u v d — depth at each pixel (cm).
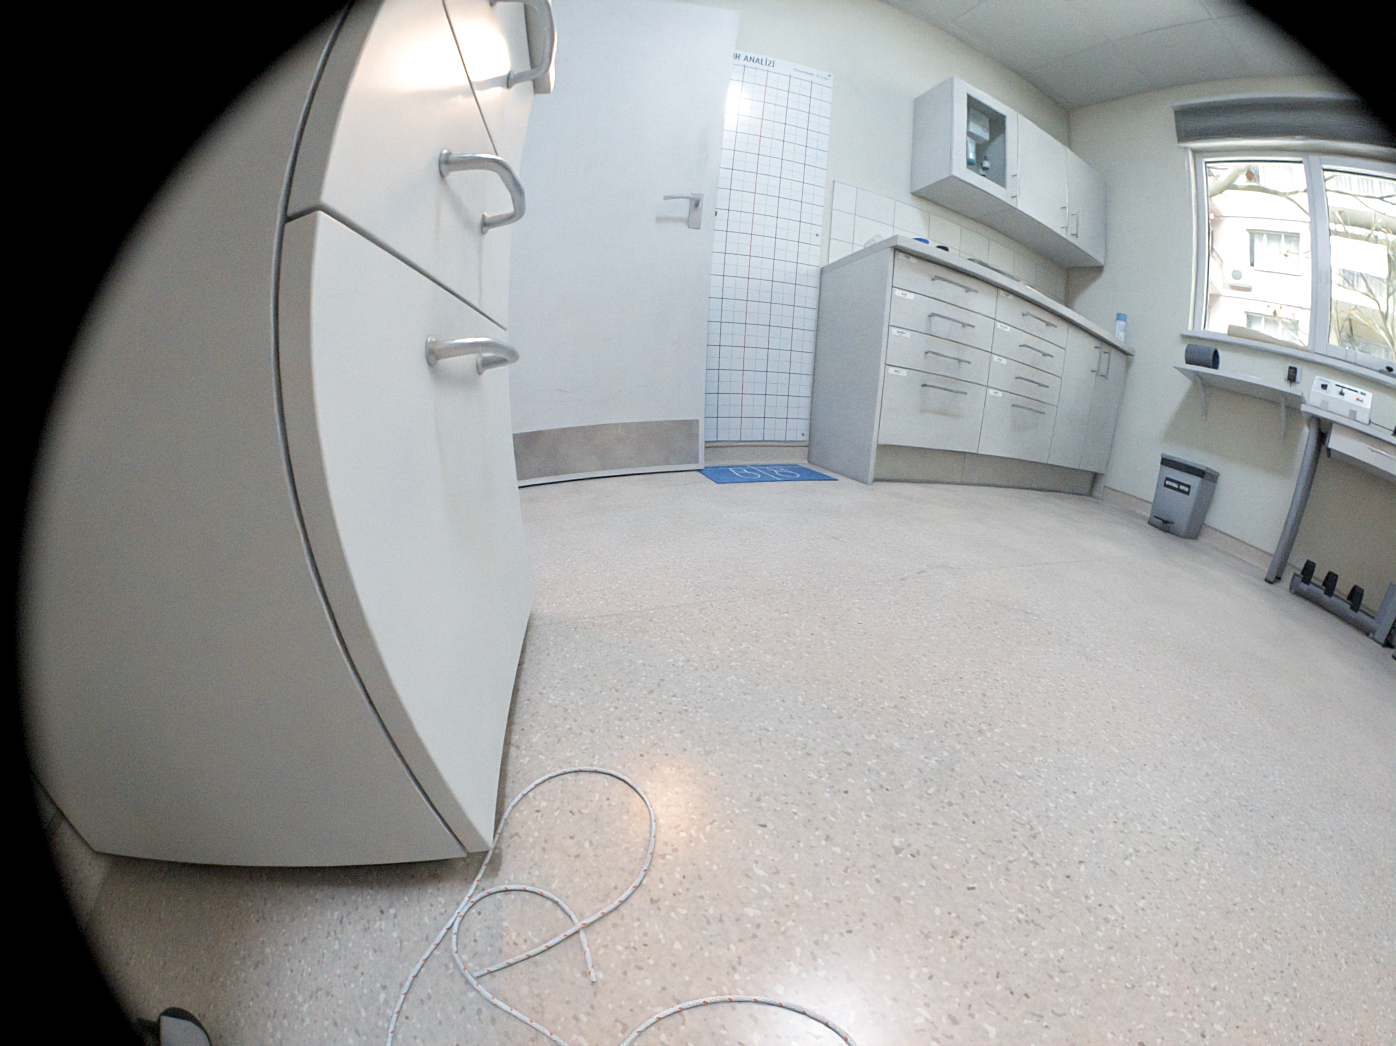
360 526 12.8
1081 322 141.5
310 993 10.1
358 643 13.3
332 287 7.4
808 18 66.4
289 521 9.7
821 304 150.8
